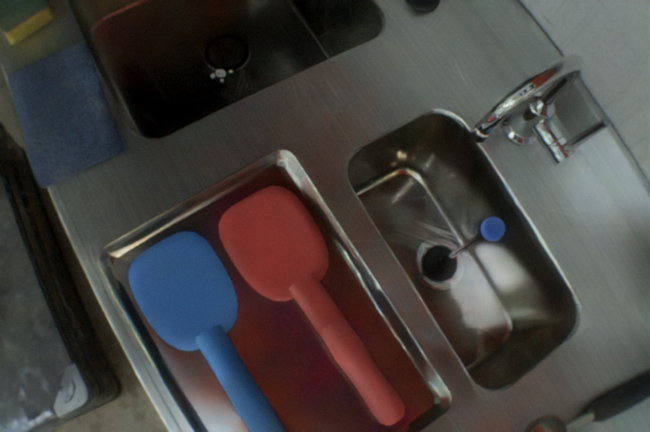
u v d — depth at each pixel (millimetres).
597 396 526
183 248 506
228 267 515
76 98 540
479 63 628
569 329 559
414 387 503
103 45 771
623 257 578
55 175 513
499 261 664
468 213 678
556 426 500
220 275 503
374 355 507
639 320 558
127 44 776
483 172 610
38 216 1337
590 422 516
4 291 1037
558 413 515
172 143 549
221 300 498
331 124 578
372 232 548
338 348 480
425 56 620
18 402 975
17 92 534
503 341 684
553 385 524
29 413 972
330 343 484
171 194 533
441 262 687
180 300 494
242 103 572
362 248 542
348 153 570
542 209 581
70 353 1028
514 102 437
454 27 639
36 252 1166
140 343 469
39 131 524
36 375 998
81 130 531
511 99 438
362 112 587
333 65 600
